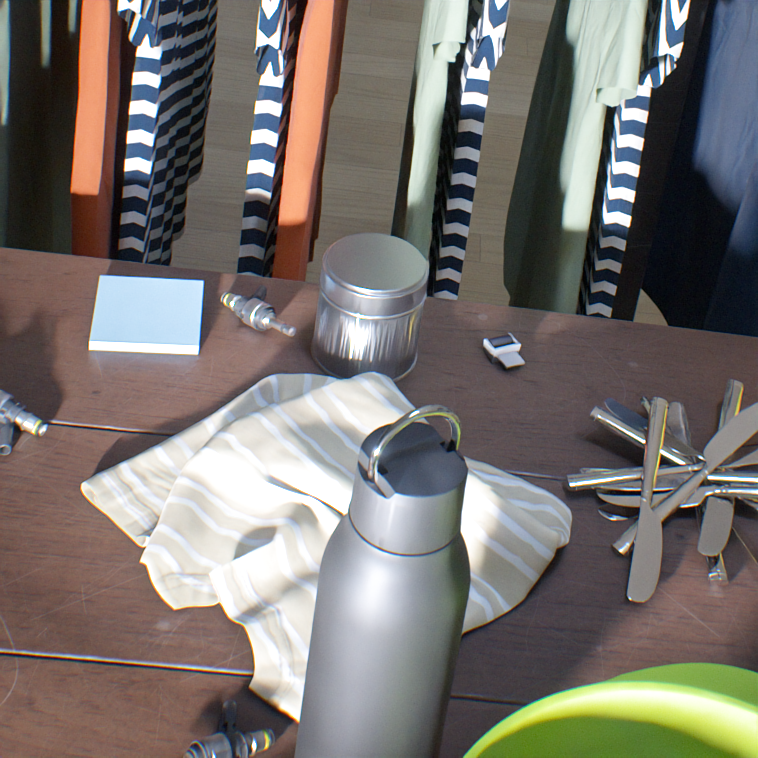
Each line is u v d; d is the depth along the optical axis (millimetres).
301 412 1125
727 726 824
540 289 1647
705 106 1660
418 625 767
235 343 1224
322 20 1323
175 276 1283
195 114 1827
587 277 1555
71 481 1085
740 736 824
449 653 793
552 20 1820
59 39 1770
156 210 1556
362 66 3275
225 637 994
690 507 1143
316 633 798
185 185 1756
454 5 1295
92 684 954
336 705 798
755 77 1531
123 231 1461
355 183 2910
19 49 1578
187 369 1193
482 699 983
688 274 1696
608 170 1505
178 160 1722
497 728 786
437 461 761
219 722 933
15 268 1266
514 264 1972
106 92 1355
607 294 1512
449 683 812
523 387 1227
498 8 1304
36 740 919
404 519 746
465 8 1297
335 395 1149
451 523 759
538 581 1065
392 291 1167
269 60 1386
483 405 1203
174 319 1225
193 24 1647
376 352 1189
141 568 1030
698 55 1664
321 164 1755
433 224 1814
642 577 1069
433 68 1445
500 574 1042
